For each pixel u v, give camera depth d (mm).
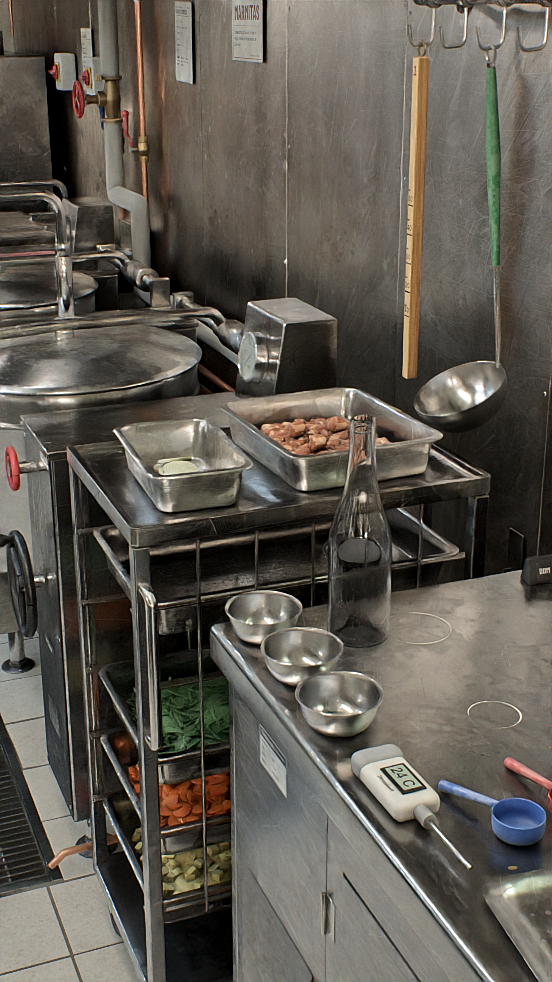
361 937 1392
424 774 1357
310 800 1487
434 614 1718
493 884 1173
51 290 3365
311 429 2130
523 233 2129
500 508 2315
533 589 1793
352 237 2748
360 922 1389
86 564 2161
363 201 2675
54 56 4837
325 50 2756
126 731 2275
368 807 1301
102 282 3890
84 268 3876
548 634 1663
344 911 1430
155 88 3921
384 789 1292
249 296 3391
